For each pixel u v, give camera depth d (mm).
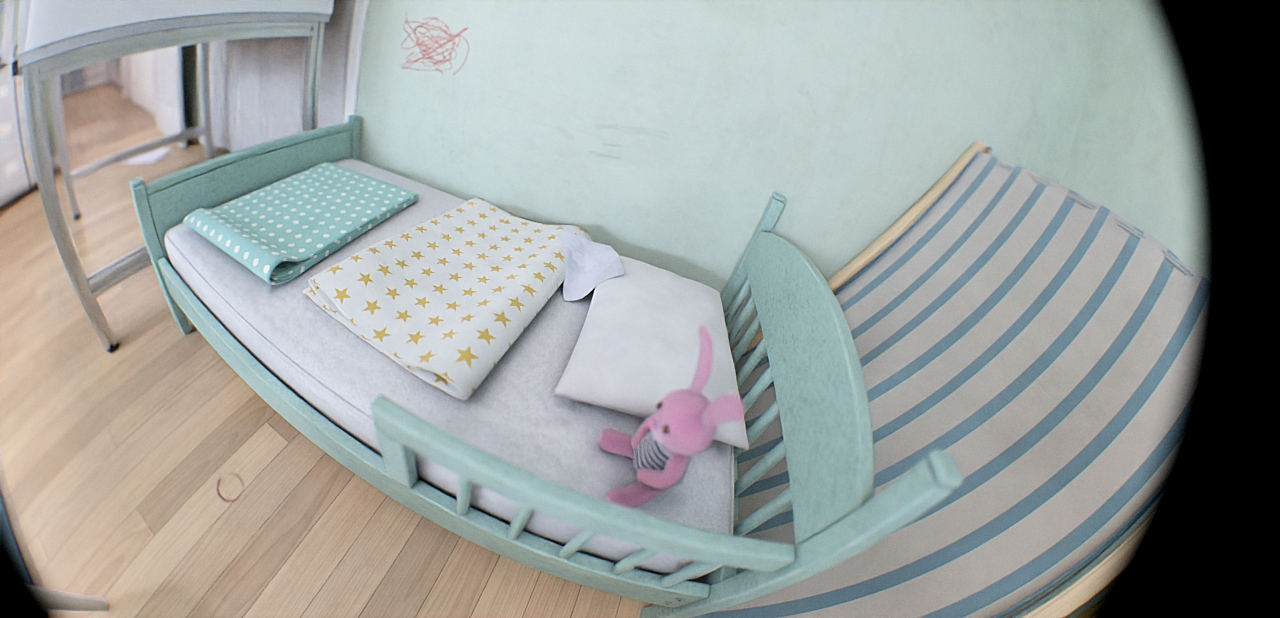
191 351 606
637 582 351
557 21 810
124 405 384
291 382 448
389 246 676
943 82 554
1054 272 251
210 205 642
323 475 542
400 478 383
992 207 440
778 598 354
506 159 1014
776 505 347
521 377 536
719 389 512
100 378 376
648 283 702
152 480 319
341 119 1181
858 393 310
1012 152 518
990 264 404
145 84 1670
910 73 586
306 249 596
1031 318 274
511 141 986
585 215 1017
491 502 387
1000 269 377
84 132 1163
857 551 200
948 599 144
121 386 409
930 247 584
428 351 492
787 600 340
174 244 503
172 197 523
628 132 885
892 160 691
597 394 485
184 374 548
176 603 168
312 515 464
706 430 329
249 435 531
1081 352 156
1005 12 372
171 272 507
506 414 472
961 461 280
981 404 301
